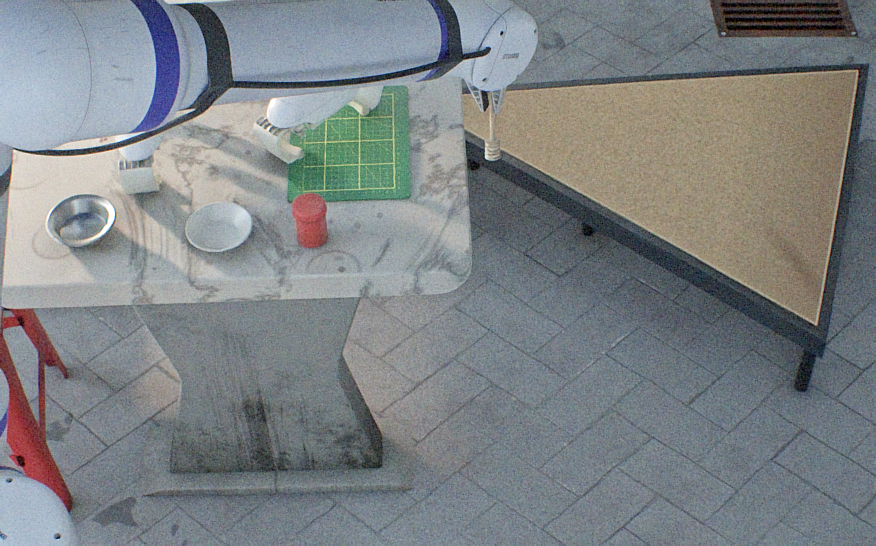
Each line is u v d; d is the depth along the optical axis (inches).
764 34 141.41
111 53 49.30
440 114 90.82
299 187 86.86
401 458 110.30
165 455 110.16
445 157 88.43
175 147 89.41
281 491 108.73
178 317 95.90
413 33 60.74
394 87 92.27
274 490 108.61
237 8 54.96
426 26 61.32
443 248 83.81
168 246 84.24
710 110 122.84
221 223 85.10
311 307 95.59
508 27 63.95
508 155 119.66
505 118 122.43
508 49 64.83
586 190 117.06
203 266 83.23
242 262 83.37
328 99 86.39
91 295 83.22
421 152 88.73
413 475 109.86
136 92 50.41
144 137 56.37
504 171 120.16
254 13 55.22
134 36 50.10
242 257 83.61
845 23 142.57
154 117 51.97
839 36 141.31
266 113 91.16
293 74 56.54
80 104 48.69
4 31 47.60
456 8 62.97
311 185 86.95
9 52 47.37
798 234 113.80
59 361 114.47
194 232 84.15
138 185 85.50
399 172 87.51
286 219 85.42
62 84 47.91
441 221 85.13
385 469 109.20
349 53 58.27
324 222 83.07
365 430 106.33
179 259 83.60
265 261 83.40
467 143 121.10
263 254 83.73
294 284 83.10
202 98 53.86
